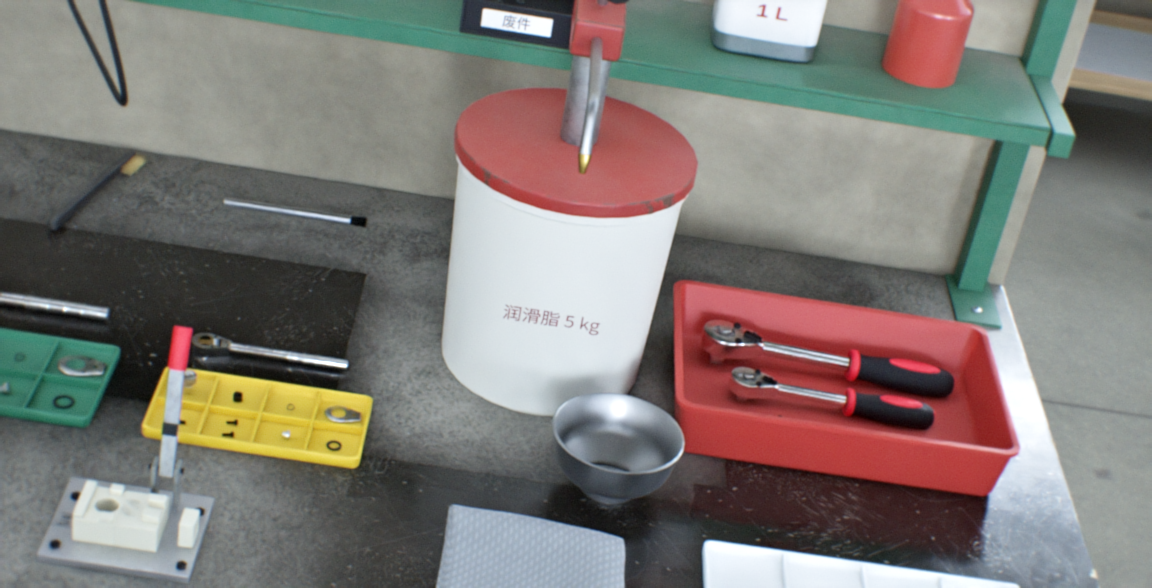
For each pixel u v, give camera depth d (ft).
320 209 6.236
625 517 5.063
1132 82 13.765
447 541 4.804
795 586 4.909
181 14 6.121
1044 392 11.288
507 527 4.844
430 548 4.817
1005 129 5.632
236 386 5.273
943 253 6.513
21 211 5.919
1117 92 13.618
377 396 5.363
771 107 6.232
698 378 5.697
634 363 5.494
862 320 5.866
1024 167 6.321
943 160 6.317
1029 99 5.788
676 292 5.763
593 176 5.084
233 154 6.395
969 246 6.377
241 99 6.281
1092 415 11.148
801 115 6.244
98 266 5.715
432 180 6.424
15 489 4.745
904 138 6.277
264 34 6.150
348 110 6.290
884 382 5.759
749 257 6.430
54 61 6.227
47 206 5.971
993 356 5.739
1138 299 12.522
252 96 6.274
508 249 5.123
